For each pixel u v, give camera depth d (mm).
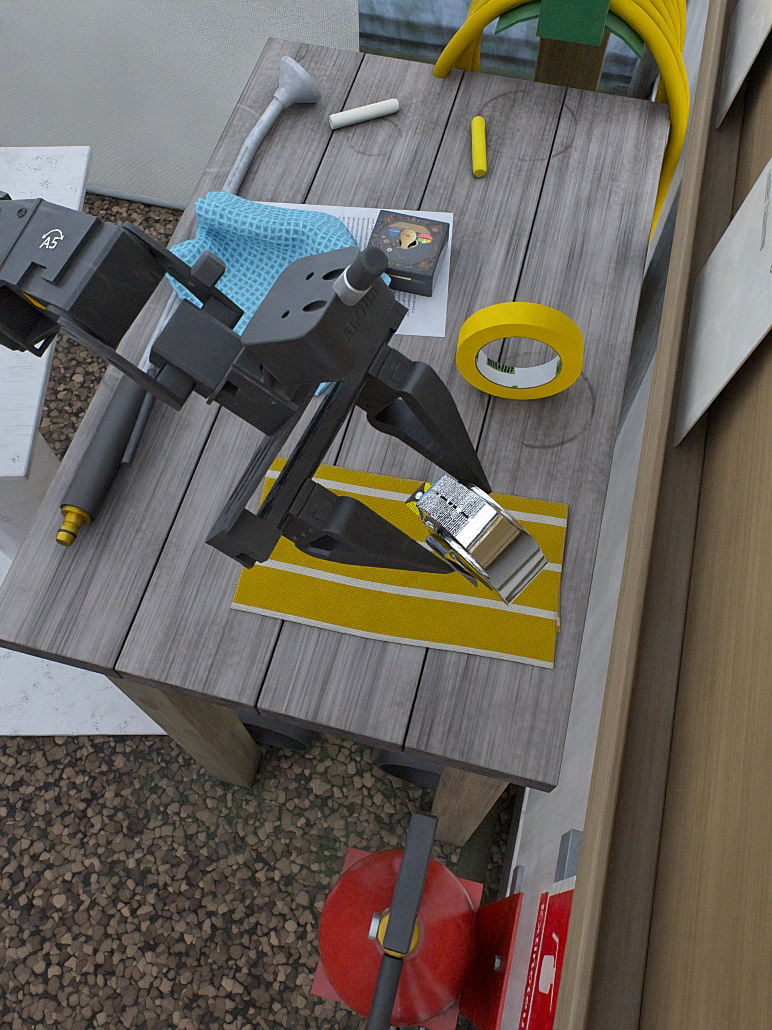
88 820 1494
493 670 725
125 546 778
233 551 401
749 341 345
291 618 745
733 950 240
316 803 1503
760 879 233
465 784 945
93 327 389
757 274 358
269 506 404
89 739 1555
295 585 758
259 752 1513
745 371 373
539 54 1185
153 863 1462
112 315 394
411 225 902
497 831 1480
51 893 1443
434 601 750
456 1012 1096
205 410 842
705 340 408
